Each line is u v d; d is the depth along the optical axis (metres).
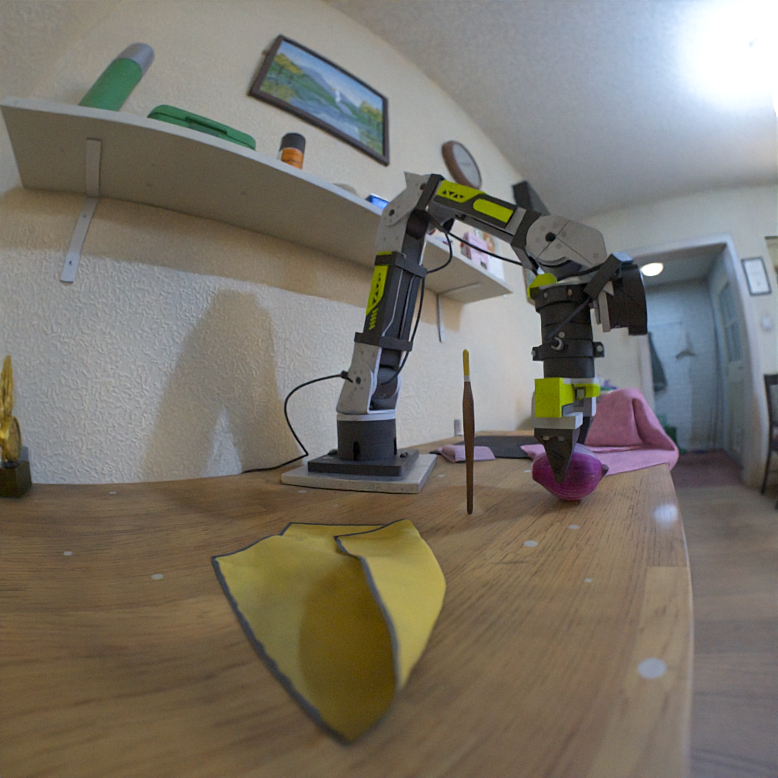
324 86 0.652
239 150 0.315
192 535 0.210
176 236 0.412
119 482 0.321
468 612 0.133
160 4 0.241
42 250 0.236
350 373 0.466
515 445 0.654
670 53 0.581
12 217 0.179
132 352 0.360
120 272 0.344
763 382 1.324
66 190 0.245
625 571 0.137
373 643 0.110
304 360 0.588
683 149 1.238
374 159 0.787
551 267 0.303
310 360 0.598
